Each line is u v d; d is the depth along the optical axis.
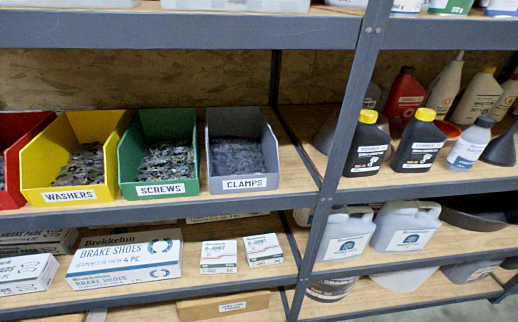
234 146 0.757
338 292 1.094
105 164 0.552
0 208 0.548
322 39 0.413
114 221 0.586
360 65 0.445
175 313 1.109
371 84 0.855
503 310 1.275
